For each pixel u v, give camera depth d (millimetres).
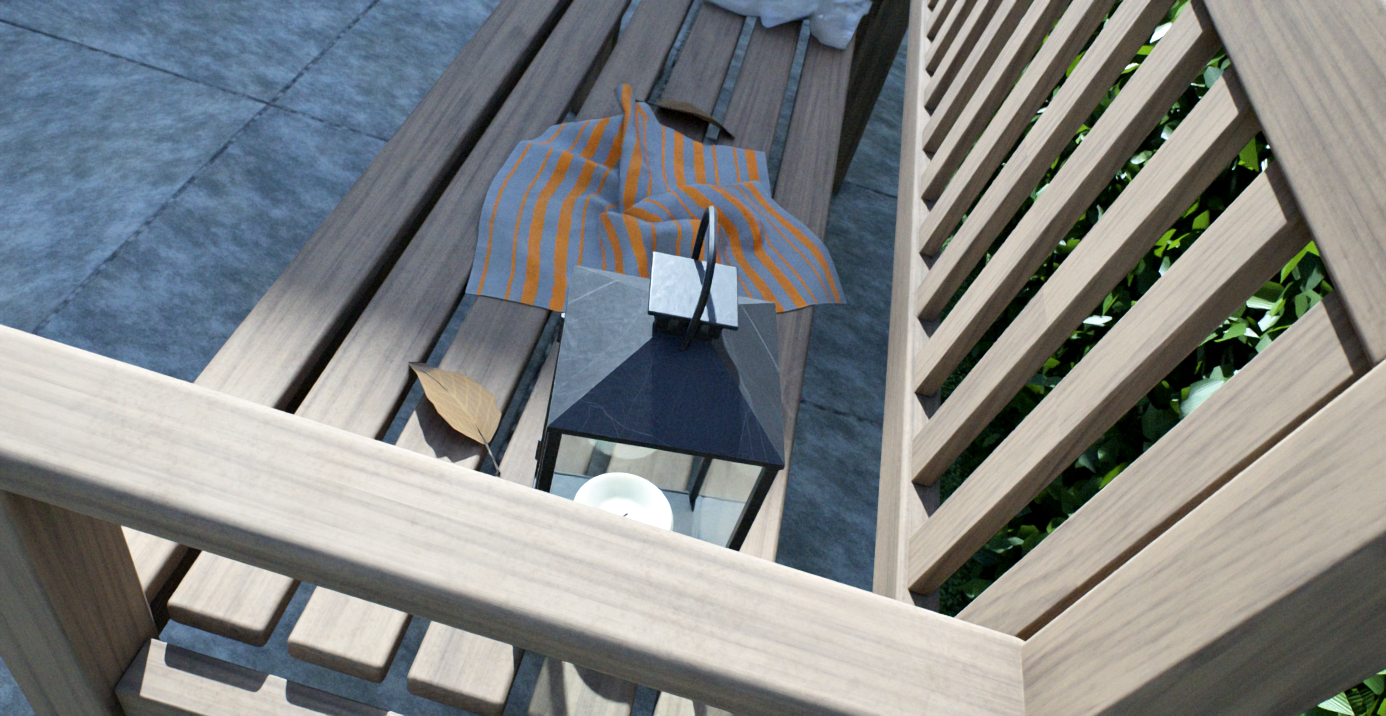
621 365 483
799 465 1319
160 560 594
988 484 530
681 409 484
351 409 703
